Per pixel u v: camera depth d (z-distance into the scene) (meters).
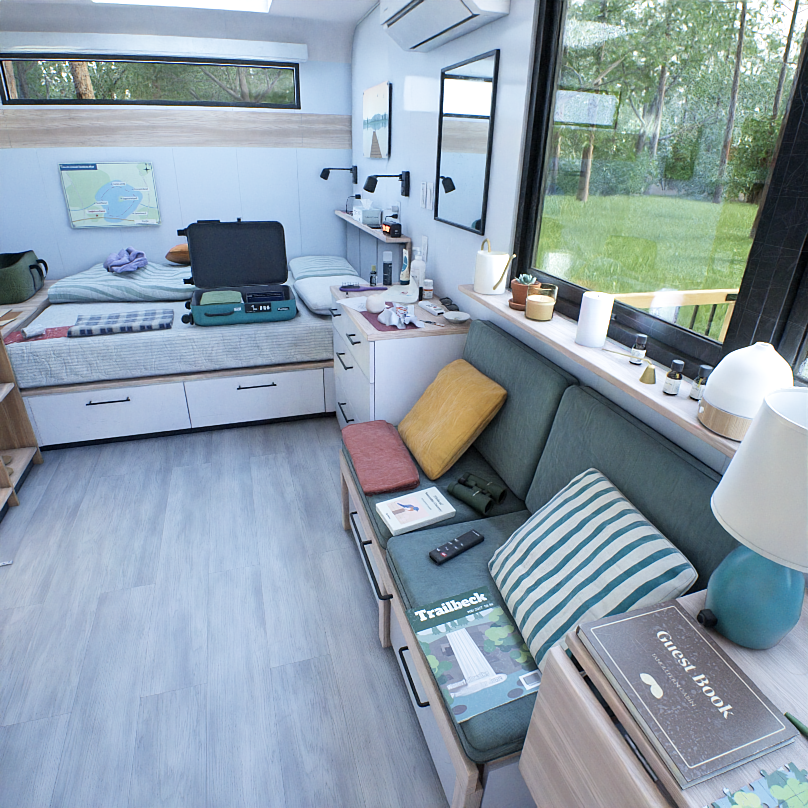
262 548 1.941
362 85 3.100
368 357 1.853
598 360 1.128
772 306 0.856
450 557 1.276
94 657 1.483
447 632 1.086
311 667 1.491
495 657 1.031
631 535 0.981
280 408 2.723
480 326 1.770
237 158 3.343
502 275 1.536
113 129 3.051
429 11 1.640
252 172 3.409
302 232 3.685
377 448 1.712
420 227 2.424
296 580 1.801
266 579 1.800
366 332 1.815
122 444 2.585
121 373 2.407
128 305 2.834
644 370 1.023
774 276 0.845
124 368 2.400
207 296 2.597
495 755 0.909
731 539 0.872
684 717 0.606
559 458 1.324
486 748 0.889
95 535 1.966
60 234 3.207
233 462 2.470
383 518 1.420
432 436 1.612
